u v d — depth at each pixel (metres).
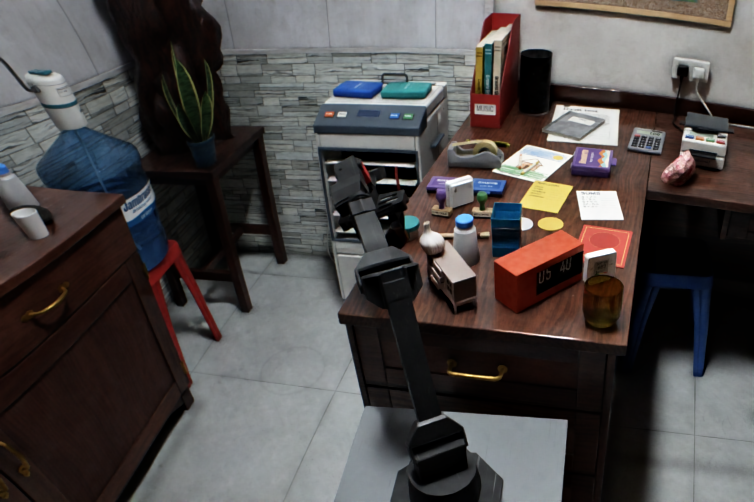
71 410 1.428
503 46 1.863
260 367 2.190
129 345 1.635
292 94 2.160
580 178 1.814
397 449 1.309
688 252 2.257
